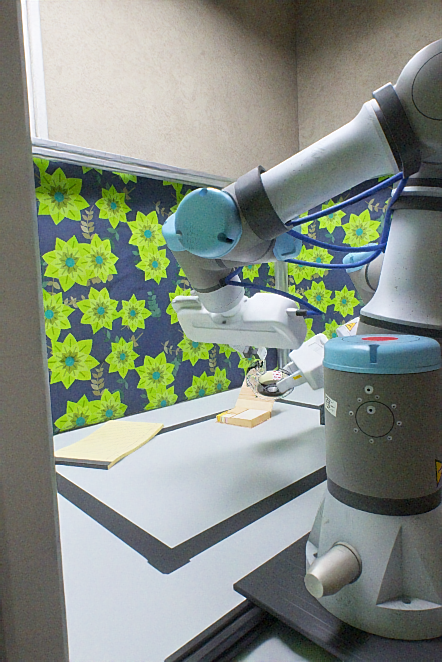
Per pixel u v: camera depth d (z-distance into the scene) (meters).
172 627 0.364
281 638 0.348
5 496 0.077
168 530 0.515
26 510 0.079
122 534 0.510
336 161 0.362
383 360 0.315
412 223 0.420
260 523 0.522
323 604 0.344
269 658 0.329
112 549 0.481
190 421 0.955
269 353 1.366
